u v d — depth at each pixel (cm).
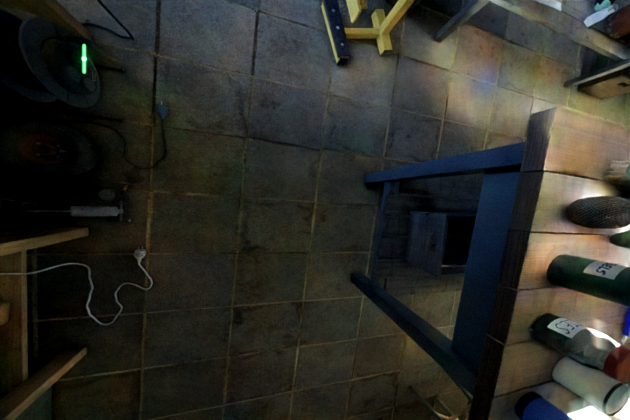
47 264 82.1
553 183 39.7
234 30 89.8
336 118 107.2
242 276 103.8
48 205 80.1
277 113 98.9
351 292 122.5
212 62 89.1
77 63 63.1
